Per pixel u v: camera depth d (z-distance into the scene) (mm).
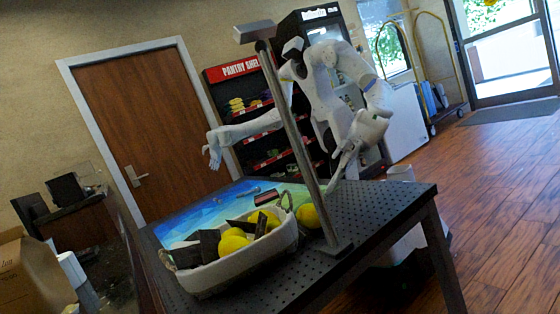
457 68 4296
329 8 2907
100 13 2421
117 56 2474
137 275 1174
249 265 669
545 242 1478
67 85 2280
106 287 772
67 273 835
